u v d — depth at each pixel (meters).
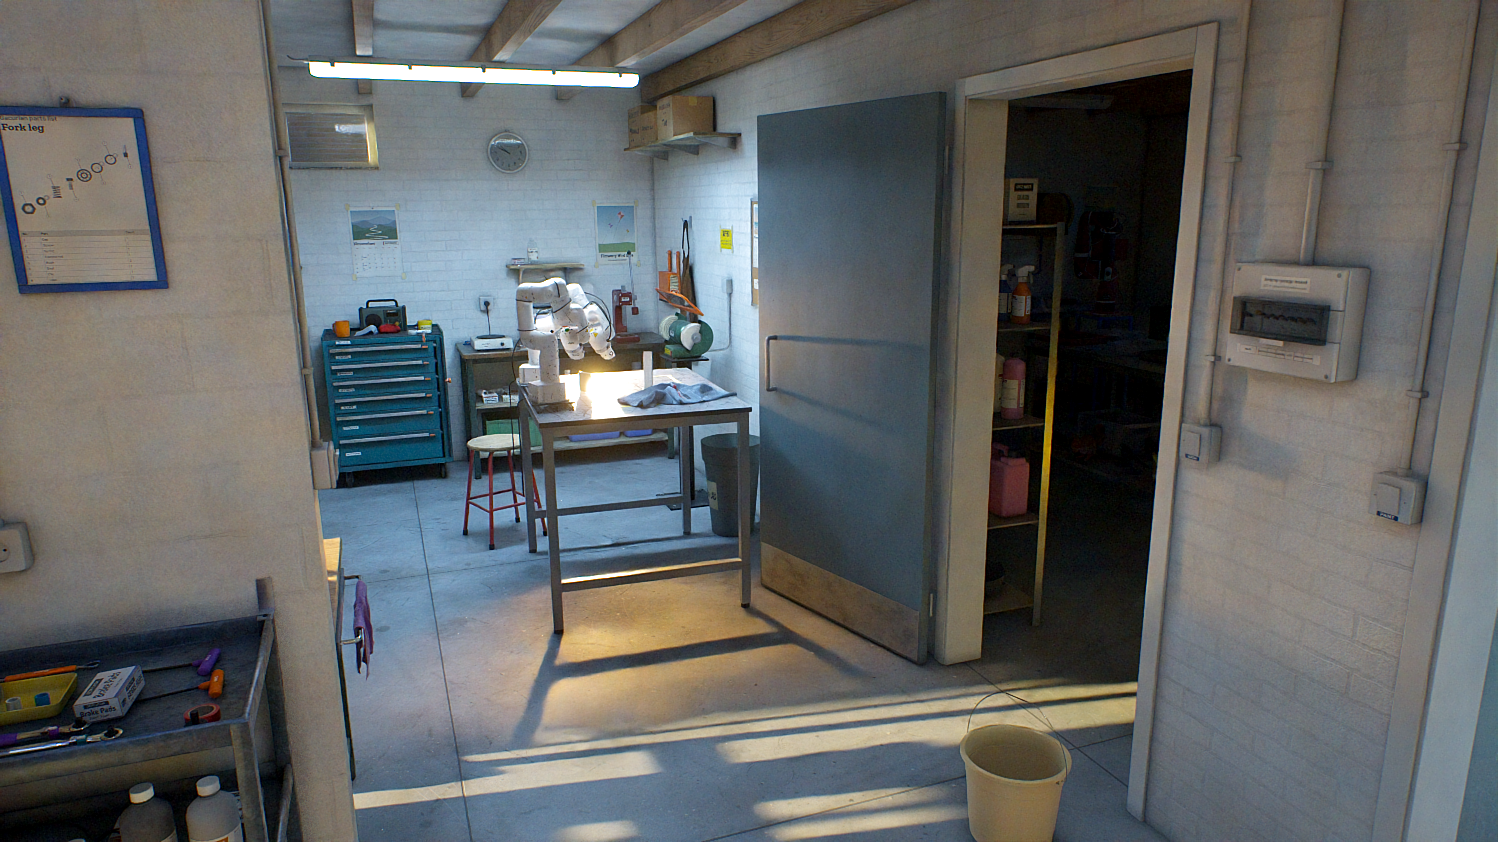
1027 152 7.795
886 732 3.188
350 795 2.240
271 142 1.875
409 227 6.256
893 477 3.601
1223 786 2.436
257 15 1.830
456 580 4.531
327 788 2.182
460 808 2.808
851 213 3.582
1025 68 2.882
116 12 1.744
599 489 5.969
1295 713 2.216
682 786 2.903
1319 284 1.980
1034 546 4.899
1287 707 2.235
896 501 3.607
